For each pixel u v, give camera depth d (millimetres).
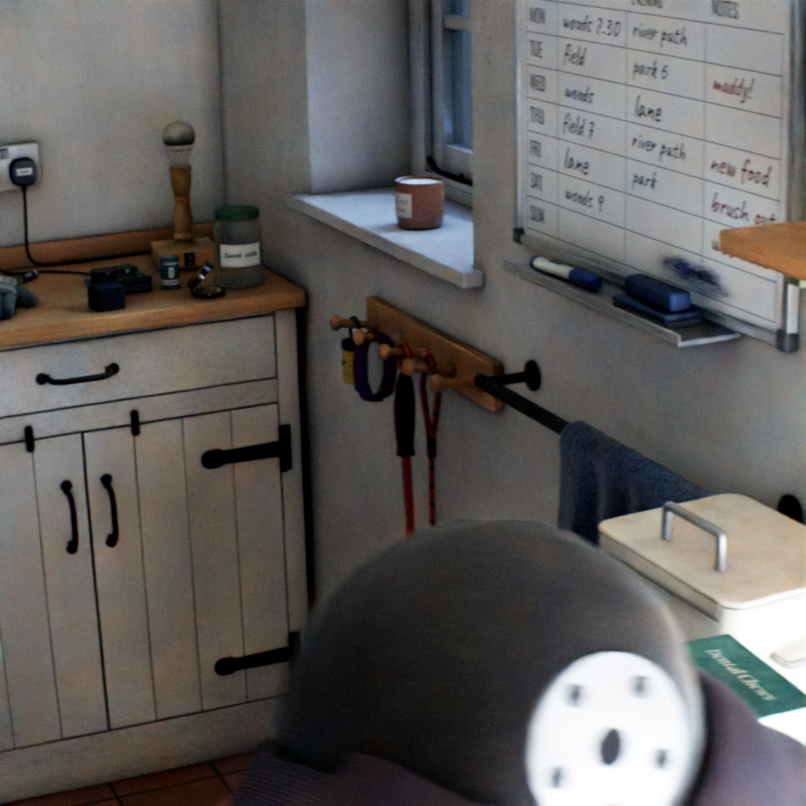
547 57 2112
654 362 2010
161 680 3142
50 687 3052
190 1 3265
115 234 3318
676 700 375
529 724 356
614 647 368
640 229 1974
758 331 1778
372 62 2941
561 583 375
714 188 1822
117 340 2930
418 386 2655
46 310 2937
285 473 3133
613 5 1951
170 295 3015
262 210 3206
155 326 2953
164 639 3122
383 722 363
